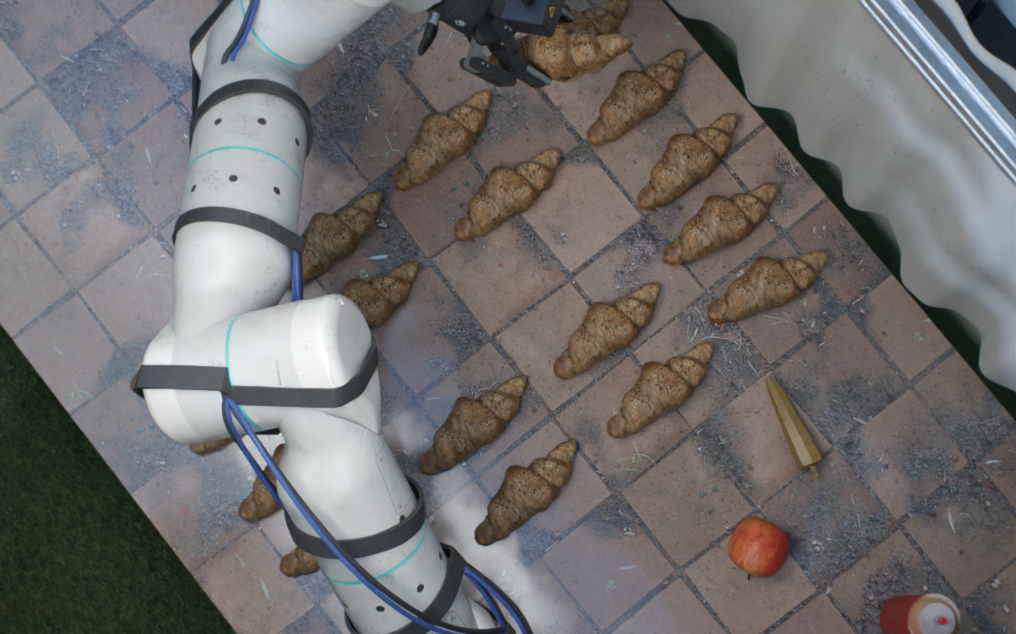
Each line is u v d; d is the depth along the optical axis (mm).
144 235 2045
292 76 1582
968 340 2178
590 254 2047
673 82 2045
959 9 1499
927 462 2015
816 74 1910
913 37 1492
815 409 2022
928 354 2034
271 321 1361
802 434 1990
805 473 2011
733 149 2068
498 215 2018
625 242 2050
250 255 1416
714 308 2012
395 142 2065
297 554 1962
